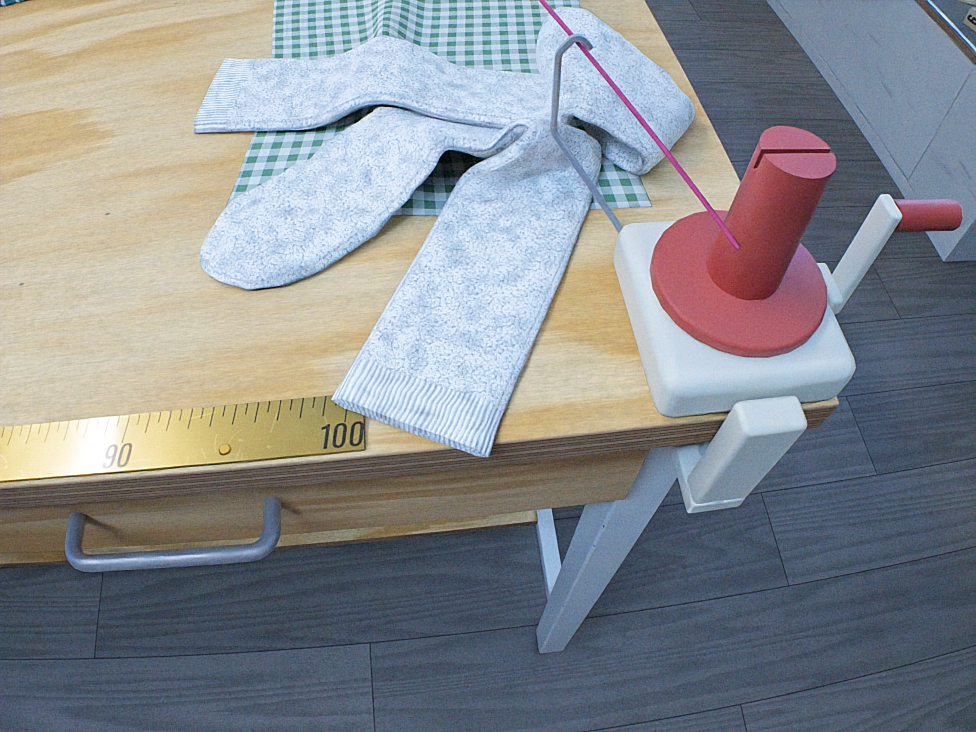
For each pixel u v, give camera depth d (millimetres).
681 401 273
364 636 1093
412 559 1163
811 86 1914
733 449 280
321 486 367
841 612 1106
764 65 1963
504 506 424
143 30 464
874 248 269
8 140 399
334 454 282
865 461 1259
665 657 1075
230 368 304
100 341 312
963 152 1409
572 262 337
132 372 302
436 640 1091
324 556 1164
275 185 350
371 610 1116
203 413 289
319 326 316
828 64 1905
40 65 446
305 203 340
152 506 368
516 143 323
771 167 225
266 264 324
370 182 347
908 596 1117
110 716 1008
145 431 284
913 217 255
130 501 359
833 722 1009
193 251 341
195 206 359
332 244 331
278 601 1121
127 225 352
